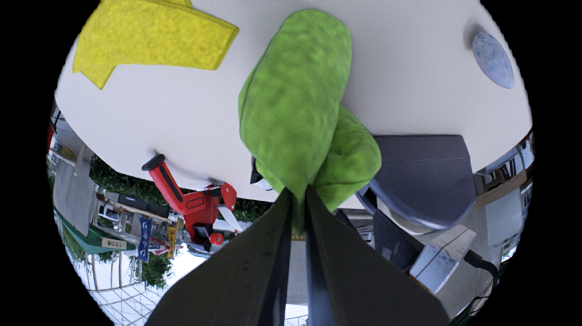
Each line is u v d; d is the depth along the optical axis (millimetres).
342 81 115
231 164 374
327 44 102
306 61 92
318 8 112
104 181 915
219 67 166
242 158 347
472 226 1207
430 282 66
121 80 162
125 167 459
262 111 86
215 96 203
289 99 83
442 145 228
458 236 86
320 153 93
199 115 234
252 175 226
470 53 107
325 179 97
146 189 1034
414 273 77
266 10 115
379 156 102
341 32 112
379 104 201
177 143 305
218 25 123
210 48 141
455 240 79
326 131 95
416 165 224
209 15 113
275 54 92
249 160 353
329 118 97
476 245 1103
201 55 144
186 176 468
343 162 92
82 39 73
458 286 844
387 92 182
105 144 321
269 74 89
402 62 145
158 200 1064
